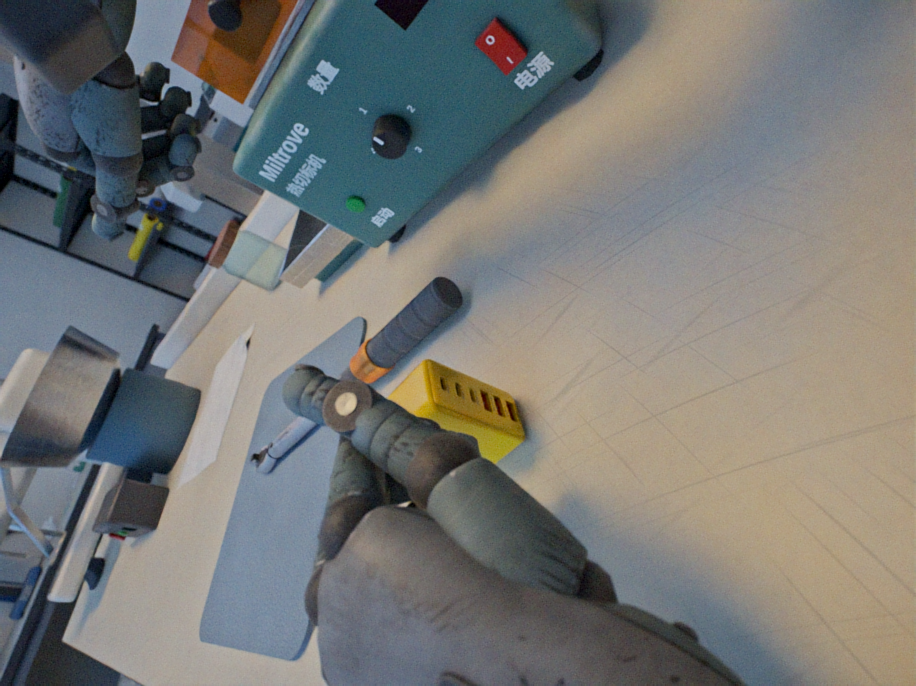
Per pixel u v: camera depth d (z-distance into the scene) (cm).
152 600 67.5
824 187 17.7
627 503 19.1
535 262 29.3
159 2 226.0
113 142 24.6
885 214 15.9
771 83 21.1
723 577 15.6
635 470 19.3
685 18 27.0
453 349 32.6
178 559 65.0
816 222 17.5
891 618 12.4
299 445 45.9
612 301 23.5
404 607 10.9
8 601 238.1
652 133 25.6
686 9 27.2
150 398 87.7
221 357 93.8
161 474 97.0
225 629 43.3
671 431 18.8
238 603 43.2
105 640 81.1
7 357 291.0
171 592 61.9
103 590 99.5
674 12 27.9
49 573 213.9
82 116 23.3
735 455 16.7
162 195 331.2
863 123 17.5
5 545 262.6
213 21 33.9
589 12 30.0
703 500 17.0
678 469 18.0
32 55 12.2
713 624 15.3
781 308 17.3
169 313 359.3
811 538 14.2
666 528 17.6
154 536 81.3
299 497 41.6
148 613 66.6
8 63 73.1
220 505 59.5
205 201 333.7
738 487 16.3
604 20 33.3
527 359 26.6
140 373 90.9
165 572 67.7
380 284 46.4
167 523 77.5
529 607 10.3
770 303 17.7
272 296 79.5
